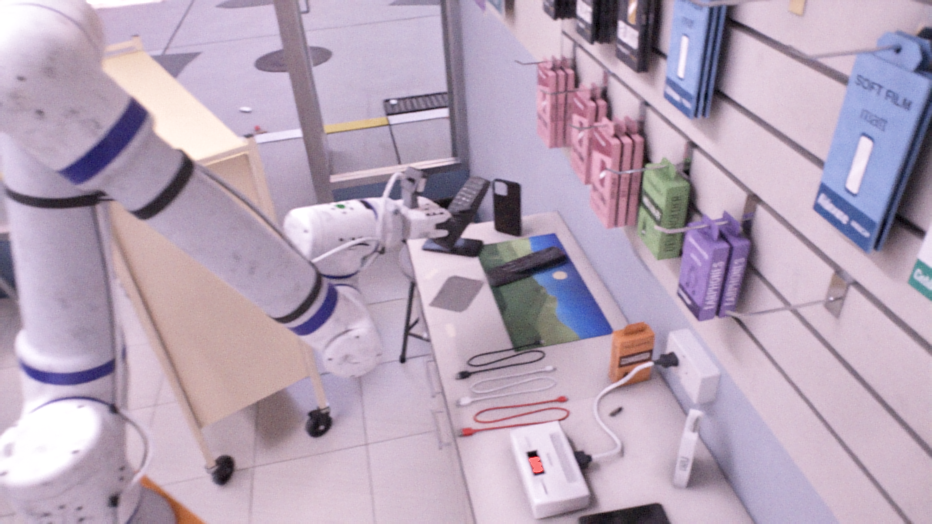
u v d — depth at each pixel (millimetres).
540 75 1523
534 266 1633
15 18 697
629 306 1471
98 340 1036
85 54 743
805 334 828
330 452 2332
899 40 576
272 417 2484
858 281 719
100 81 739
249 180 1807
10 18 695
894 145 598
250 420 2476
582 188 1654
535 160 2056
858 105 634
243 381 2106
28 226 899
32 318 979
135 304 1746
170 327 1867
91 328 1014
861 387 742
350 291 1126
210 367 2008
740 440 1076
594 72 1388
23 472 902
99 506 971
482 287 1621
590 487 1140
